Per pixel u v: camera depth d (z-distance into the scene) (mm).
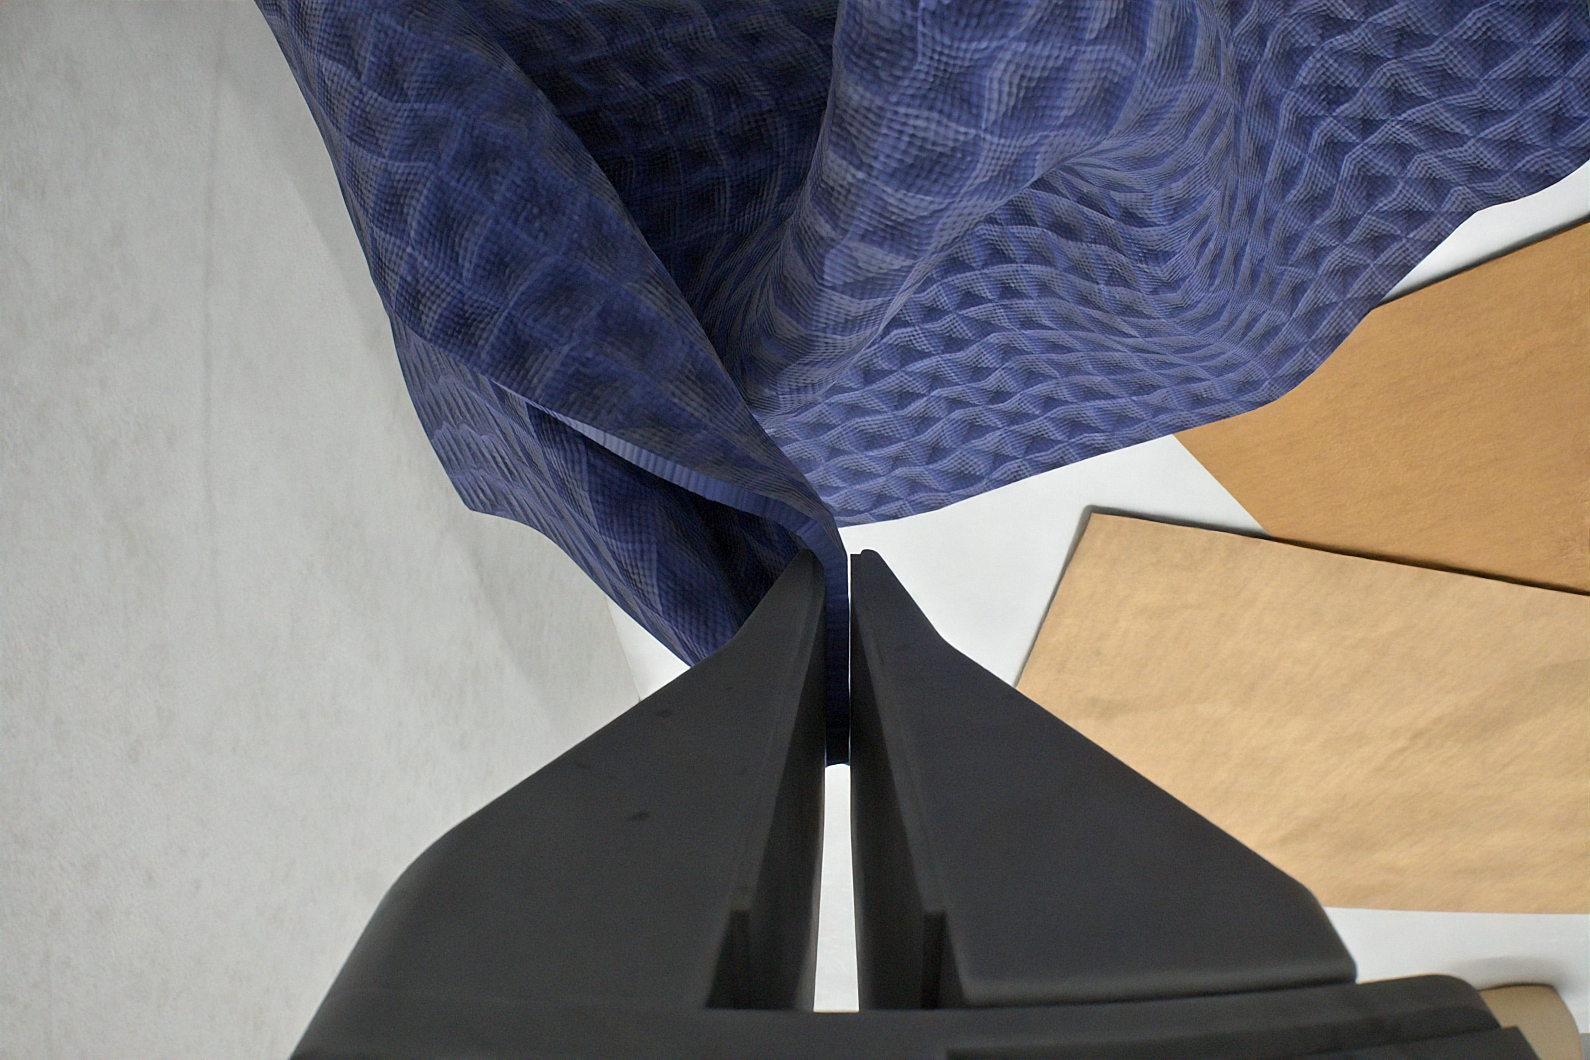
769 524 144
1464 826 344
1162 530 233
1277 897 65
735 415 133
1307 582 240
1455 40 130
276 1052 361
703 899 67
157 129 268
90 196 246
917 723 89
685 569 136
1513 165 142
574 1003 57
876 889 96
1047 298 174
